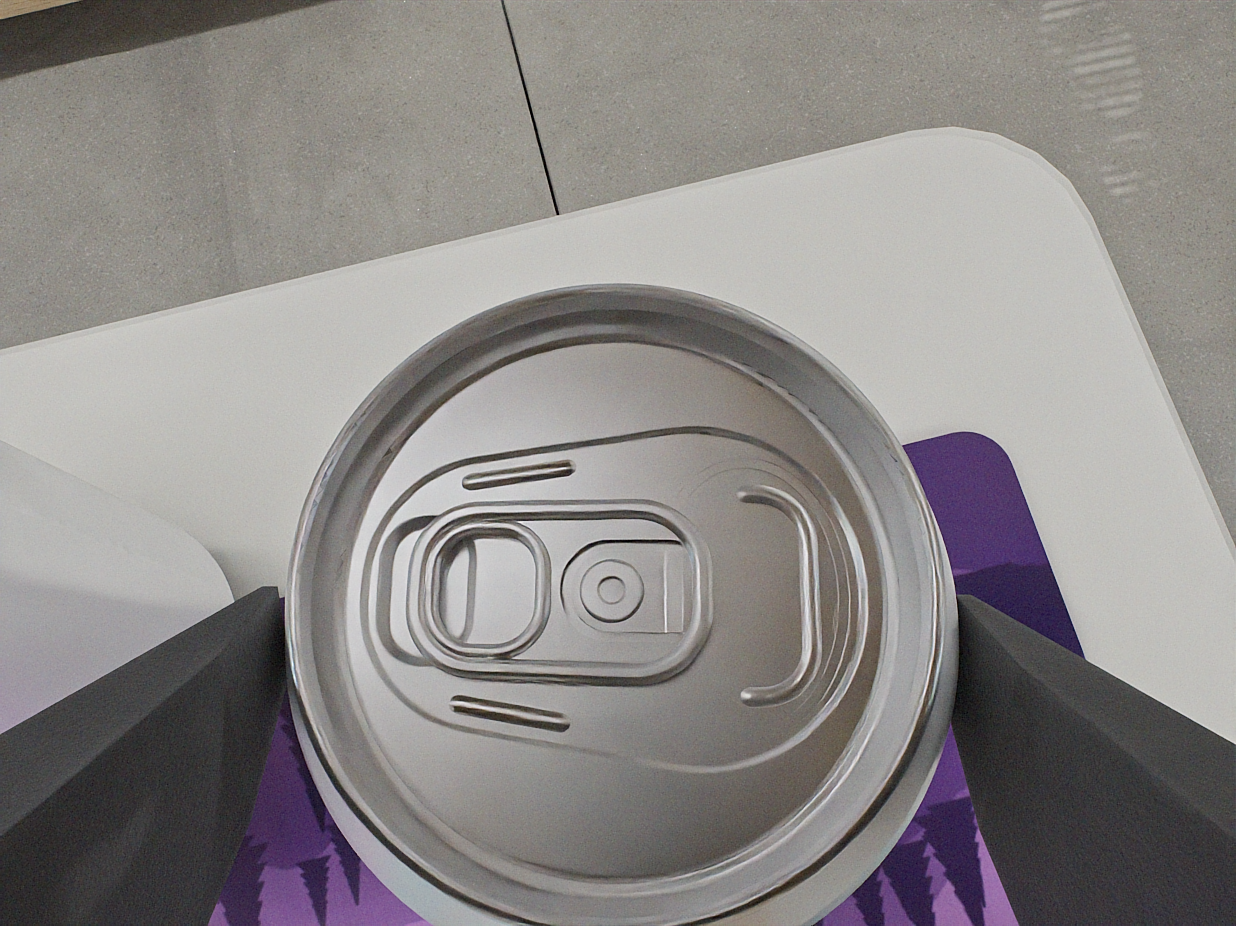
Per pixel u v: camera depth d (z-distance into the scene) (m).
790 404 0.086
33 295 1.123
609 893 0.078
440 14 1.200
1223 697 0.239
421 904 0.087
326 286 0.281
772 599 0.082
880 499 0.085
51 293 1.123
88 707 0.073
